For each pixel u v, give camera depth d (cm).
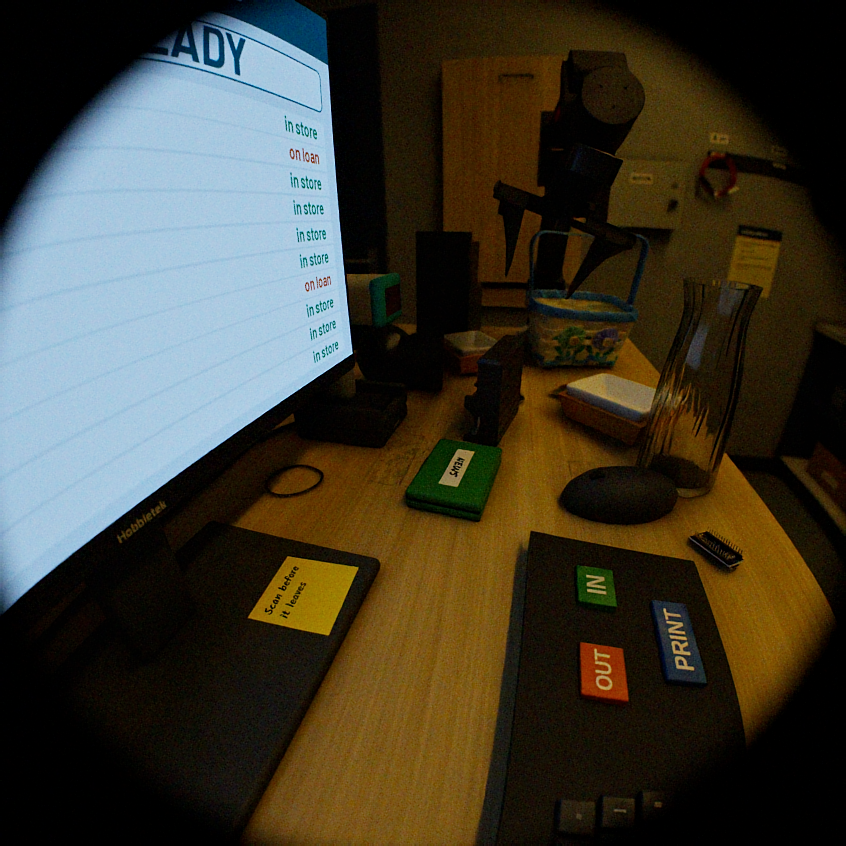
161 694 21.1
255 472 44.7
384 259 179.5
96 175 14.6
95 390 16.3
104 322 16.3
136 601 21.7
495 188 43.9
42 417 14.1
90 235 15.0
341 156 163.3
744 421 189.3
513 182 160.7
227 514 38.1
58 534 15.1
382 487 41.6
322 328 34.5
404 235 187.1
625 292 177.0
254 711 20.6
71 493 15.6
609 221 157.9
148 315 18.5
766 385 179.2
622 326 65.9
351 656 25.1
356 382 55.7
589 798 15.9
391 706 22.1
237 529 34.4
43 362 14.0
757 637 24.1
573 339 66.6
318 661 23.5
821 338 160.3
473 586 30.0
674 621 24.2
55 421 14.7
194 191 19.9
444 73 147.5
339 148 161.9
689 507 37.0
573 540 31.5
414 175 174.3
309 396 33.8
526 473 43.2
